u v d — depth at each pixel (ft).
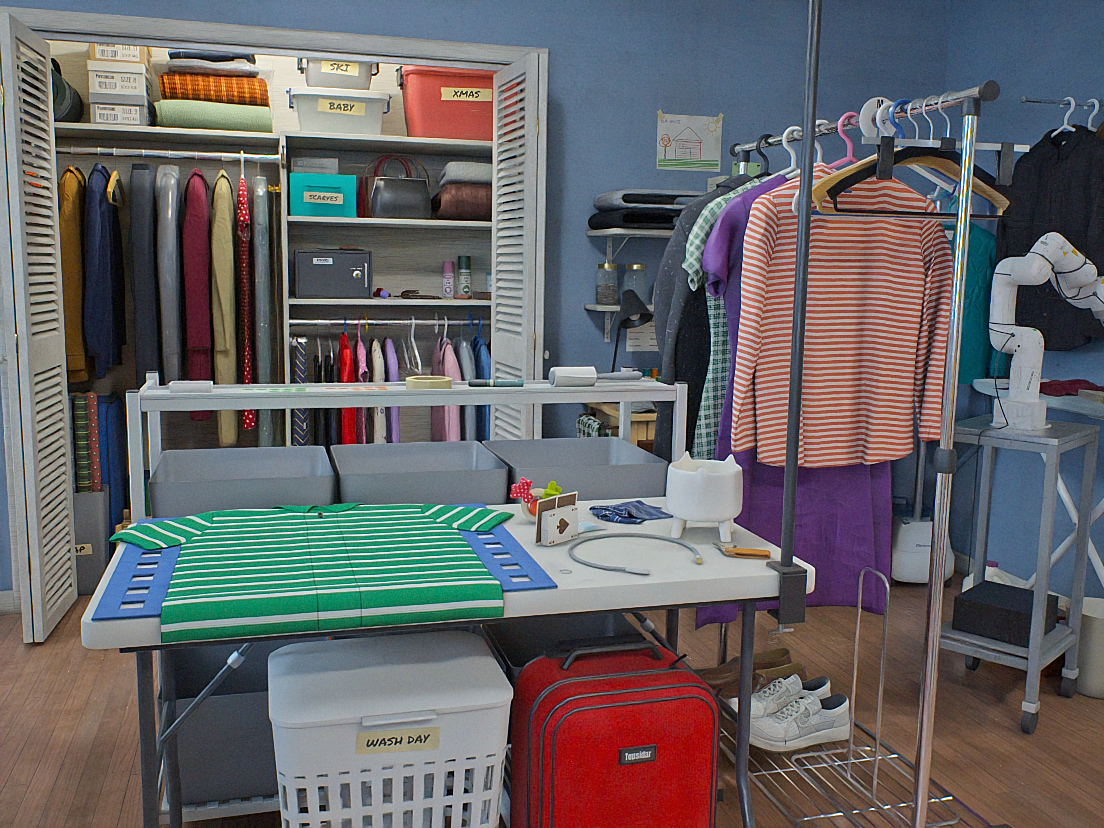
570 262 13.234
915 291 7.528
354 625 5.171
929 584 6.420
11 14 11.084
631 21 13.004
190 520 6.670
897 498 13.972
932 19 14.153
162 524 6.553
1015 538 13.199
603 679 5.976
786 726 7.975
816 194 6.348
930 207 7.445
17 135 10.247
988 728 9.393
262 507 7.140
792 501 5.856
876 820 7.784
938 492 6.320
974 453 13.255
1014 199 6.641
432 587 5.335
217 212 12.631
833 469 8.041
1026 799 8.134
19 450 10.608
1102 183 10.902
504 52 12.579
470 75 13.770
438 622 5.357
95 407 12.607
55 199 11.600
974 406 13.906
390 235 15.074
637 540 6.524
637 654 6.376
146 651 5.327
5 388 11.584
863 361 7.553
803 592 5.881
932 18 14.151
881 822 7.757
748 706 6.367
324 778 5.422
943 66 14.303
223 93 13.214
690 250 7.863
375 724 5.348
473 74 13.774
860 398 7.593
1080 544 9.870
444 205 13.892
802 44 13.682
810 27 5.495
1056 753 8.925
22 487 10.666
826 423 7.501
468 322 14.491
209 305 13.007
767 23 13.505
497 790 5.762
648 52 13.122
